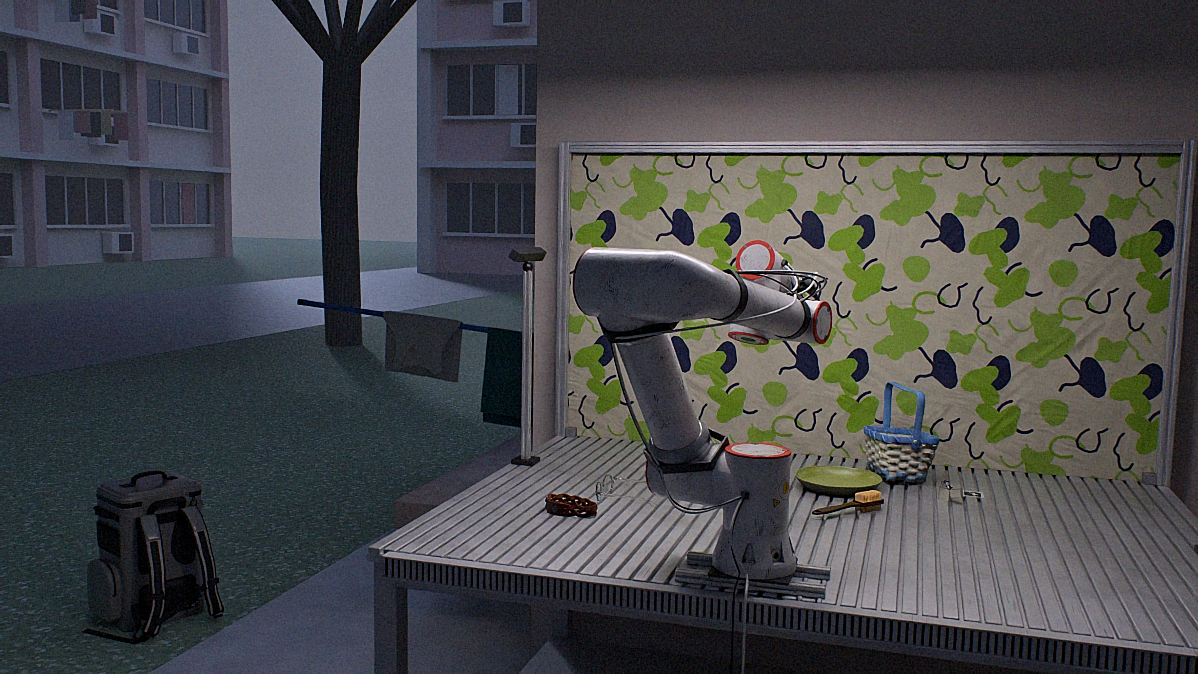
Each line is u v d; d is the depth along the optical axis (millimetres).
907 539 2152
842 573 1943
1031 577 1971
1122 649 1634
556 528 2183
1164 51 2602
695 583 1869
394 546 2046
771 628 1792
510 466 2711
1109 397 2674
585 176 3014
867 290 2819
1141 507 2429
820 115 2848
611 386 3056
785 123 2877
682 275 1626
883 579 1945
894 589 1859
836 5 2808
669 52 2946
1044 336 2703
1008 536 2185
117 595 3664
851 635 1759
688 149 2890
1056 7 2659
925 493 2518
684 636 3110
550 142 3070
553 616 3120
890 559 2023
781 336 1915
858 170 2794
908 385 2814
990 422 2763
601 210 3010
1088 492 2556
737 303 1690
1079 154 2636
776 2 2850
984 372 2755
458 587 1957
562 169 3005
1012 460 2757
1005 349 2734
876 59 2793
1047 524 2320
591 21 2999
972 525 2260
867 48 2797
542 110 3067
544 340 3139
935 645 1716
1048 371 2709
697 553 1977
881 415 2842
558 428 3087
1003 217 2703
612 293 1678
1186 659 1611
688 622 1877
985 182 2707
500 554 2012
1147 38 2609
